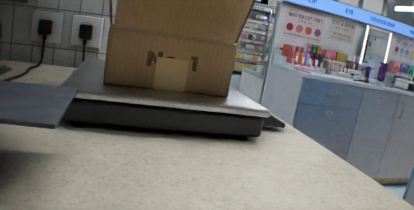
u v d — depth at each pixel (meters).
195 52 0.472
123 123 0.415
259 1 9.367
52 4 0.810
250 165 0.385
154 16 0.438
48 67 0.788
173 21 0.448
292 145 0.492
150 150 0.378
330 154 0.478
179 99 0.432
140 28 0.440
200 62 0.479
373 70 2.645
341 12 2.745
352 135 2.446
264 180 0.348
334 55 2.778
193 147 0.413
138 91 0.437
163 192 0.286
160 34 0.451
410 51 3.109
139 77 0.458
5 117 0.199
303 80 2.209
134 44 0.444
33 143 0.332
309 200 0.316
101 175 0.295
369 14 2.827
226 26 0.471
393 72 3.011
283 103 2.445
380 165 2.623
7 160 0.282
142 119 0.420
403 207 0.325
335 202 0.319
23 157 0.295
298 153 0.459
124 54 0.444
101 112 0.404
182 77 0.476
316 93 2.257
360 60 2.876
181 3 0.440
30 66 0.761
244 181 0.338
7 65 0.726
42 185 0.255
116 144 0.377
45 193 0.244
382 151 2.586
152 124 0.426
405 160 2.703
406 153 2.683
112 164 0.323
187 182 0.314
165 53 0.460
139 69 0.455
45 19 0.792
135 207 0.253
